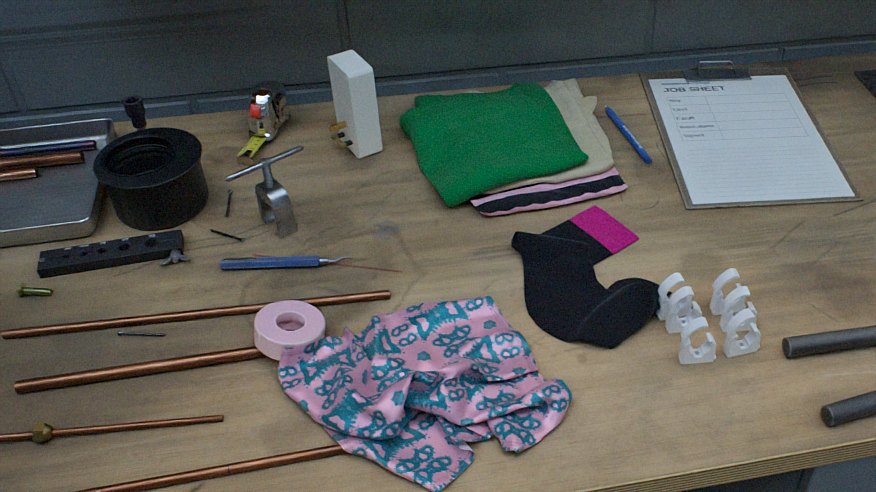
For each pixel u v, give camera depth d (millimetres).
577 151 1136
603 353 938
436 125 1189
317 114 1257
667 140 1226
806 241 1081
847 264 1052
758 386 910
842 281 1030
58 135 1180
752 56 1442
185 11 1195
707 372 922
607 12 1333
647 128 1252
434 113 1213
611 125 1256
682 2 1350
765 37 1423
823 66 1396
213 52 1241
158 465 819
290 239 1058
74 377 878
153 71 1240
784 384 913
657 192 1145
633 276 1027
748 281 1026
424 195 1127
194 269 1015
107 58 1213
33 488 796
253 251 1040
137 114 1092
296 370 896
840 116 1290
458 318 963
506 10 1296
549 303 986
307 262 1015
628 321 949
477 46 1324
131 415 860
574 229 1081
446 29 1295
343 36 1271
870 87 1341
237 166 1162
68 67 1209
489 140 1162
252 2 1207
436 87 1354
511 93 1273
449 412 844
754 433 866
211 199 1110
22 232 1018
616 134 1239
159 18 1193
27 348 919
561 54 1364
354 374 869
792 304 1000
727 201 1127
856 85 1356
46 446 830
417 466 820
